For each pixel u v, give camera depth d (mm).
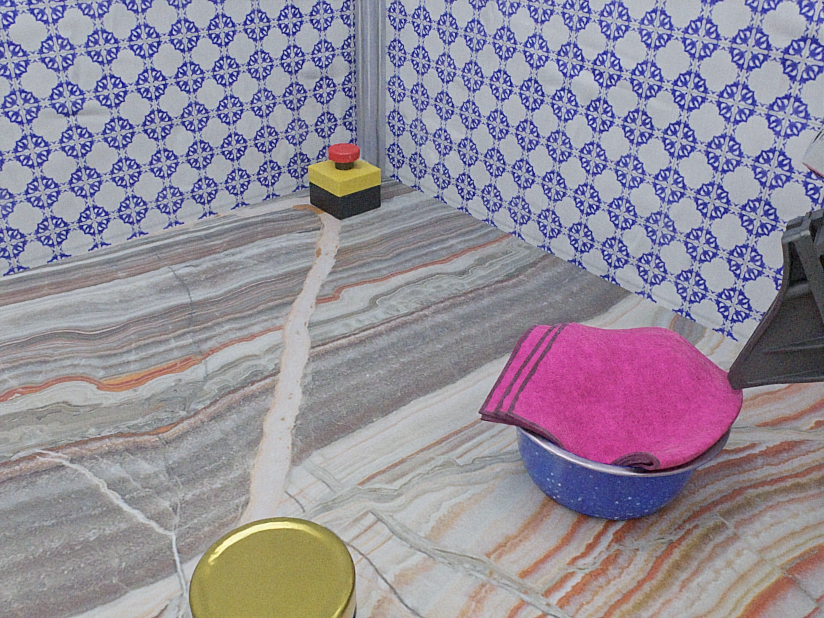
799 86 633
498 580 510
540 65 830
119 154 869
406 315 788
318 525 455
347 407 660
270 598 413
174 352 725
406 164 1065
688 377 555
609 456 534
